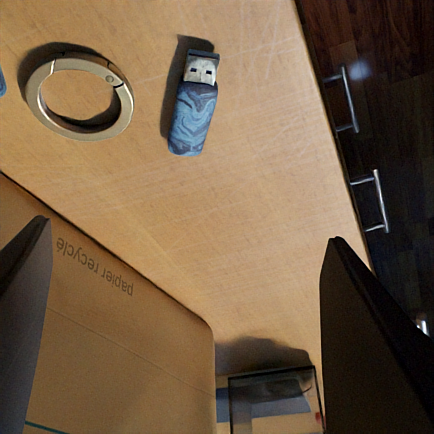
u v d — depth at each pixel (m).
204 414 0.315
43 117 0.202
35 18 0.174
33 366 0.095
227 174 0.241
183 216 0.265
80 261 0.259
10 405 0.084
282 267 0.309
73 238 0.259
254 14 0.176
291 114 0.212
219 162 0.234
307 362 0.434
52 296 0.233
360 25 1.192
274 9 0.174
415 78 1.320
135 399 0.260
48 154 0.226
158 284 0.320
